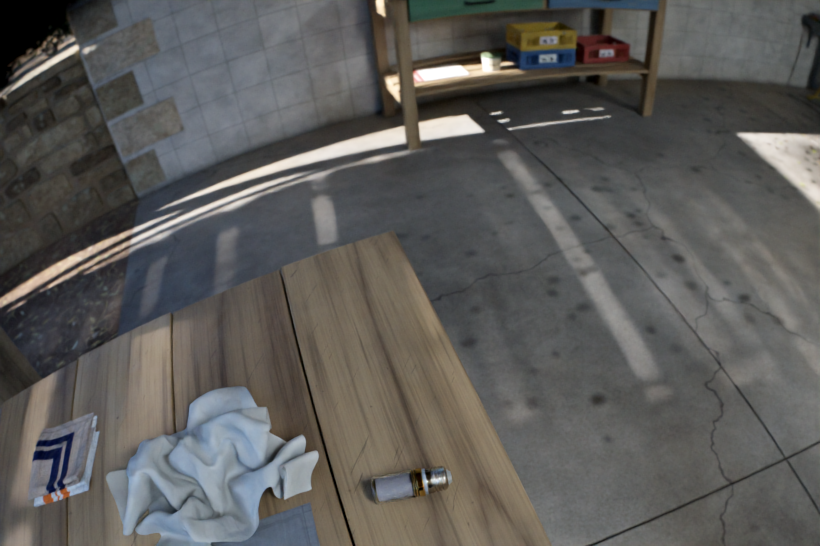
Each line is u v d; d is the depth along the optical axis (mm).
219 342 724
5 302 2131
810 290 1896
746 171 2338
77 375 717
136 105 1967
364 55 2309
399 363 689
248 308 754
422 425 643
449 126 2522
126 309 1955
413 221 2088
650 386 1661
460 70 2276
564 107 2638
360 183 2262
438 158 2344
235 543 578
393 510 593
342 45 2210
